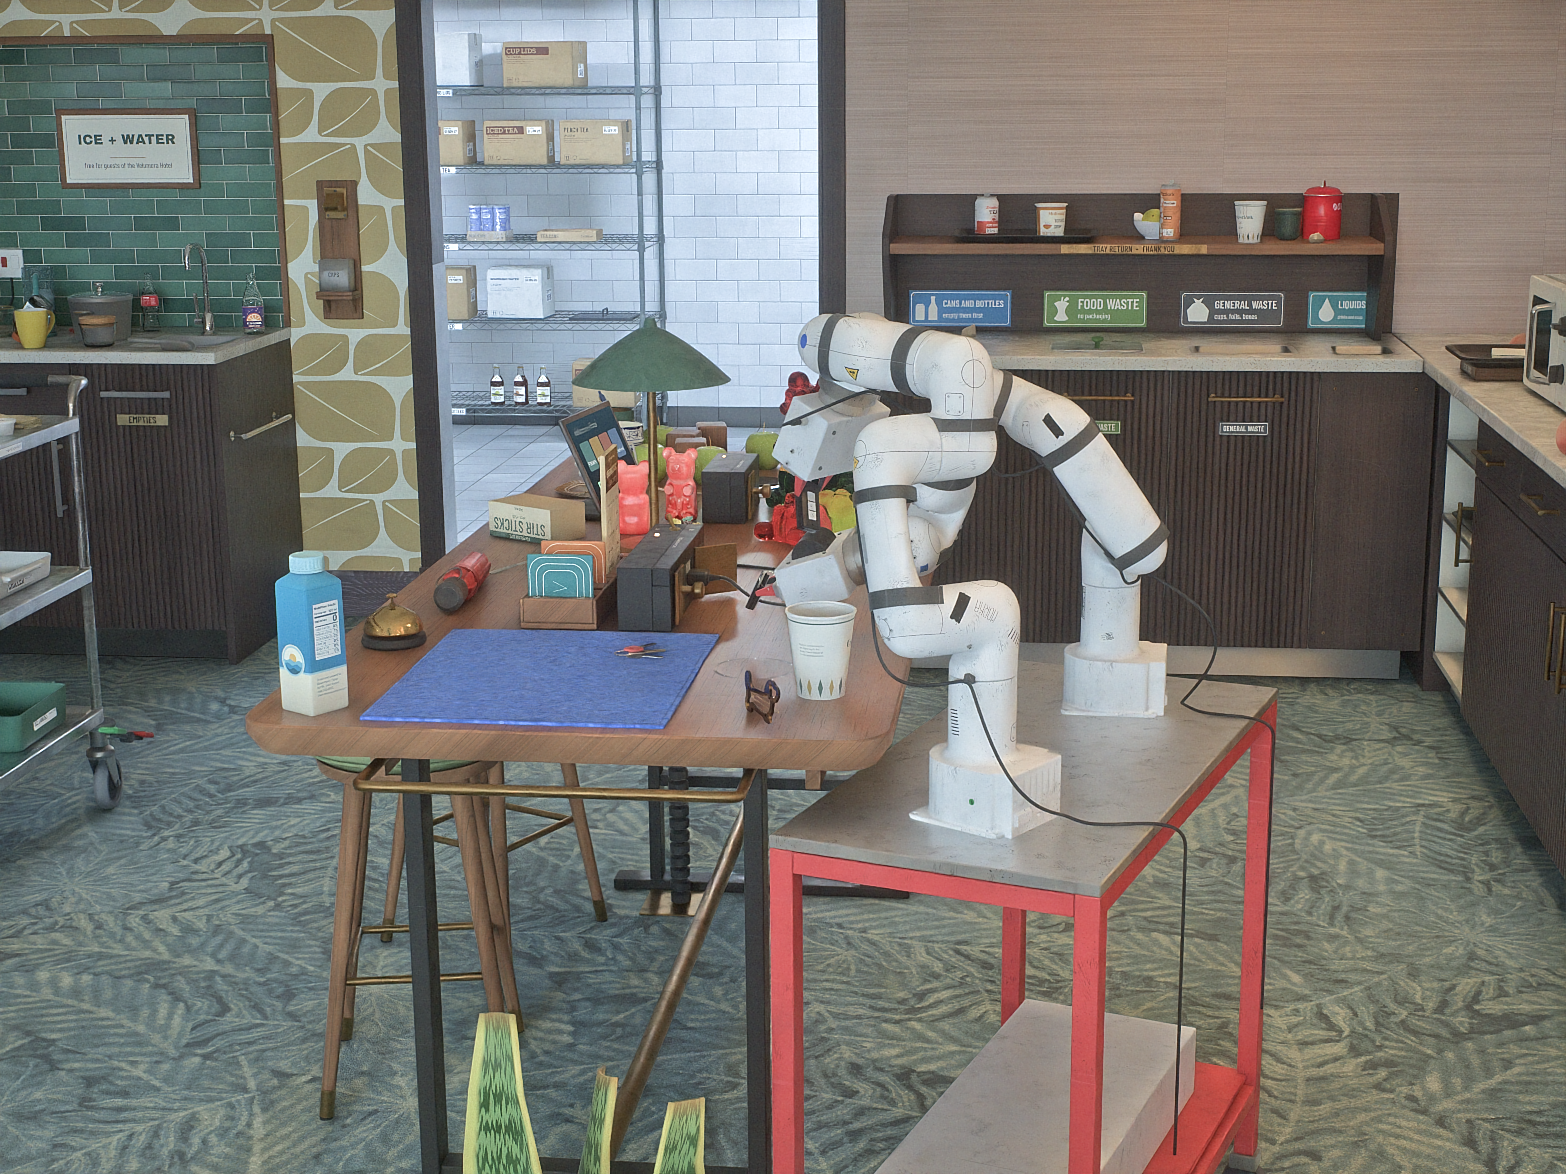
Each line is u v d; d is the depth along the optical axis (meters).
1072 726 2.963
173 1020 3.998
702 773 4.570
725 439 4.439
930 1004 4.038
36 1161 3.483
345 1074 3.777
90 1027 3.972
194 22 6.610
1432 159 6.279
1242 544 6.027
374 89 6.592
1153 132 6.353
